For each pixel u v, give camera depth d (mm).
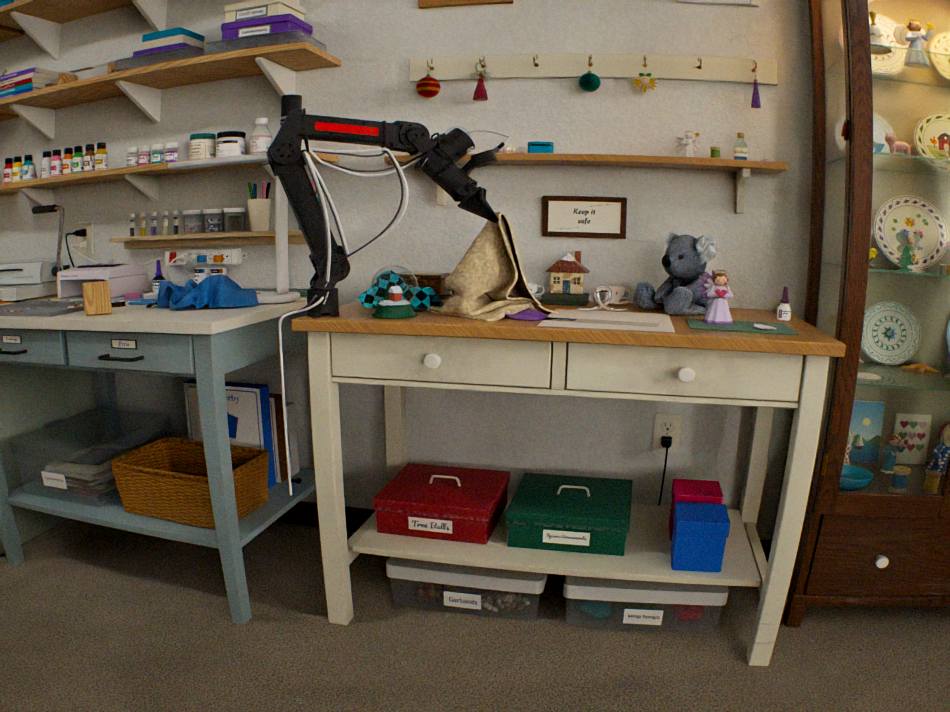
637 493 1820
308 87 1738
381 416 1916
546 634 1487
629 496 1597
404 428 1848
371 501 1987
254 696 1218
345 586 1489
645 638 1460
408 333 1279
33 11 1667
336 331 1308
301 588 1665
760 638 1308
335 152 1260
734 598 1619
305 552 1866
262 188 1766
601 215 1658
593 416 1795
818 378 1170
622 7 1532
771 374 1191
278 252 1583
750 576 1367
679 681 1292
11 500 1595
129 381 2075
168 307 1541
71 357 1393
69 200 1975
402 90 1692
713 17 1492
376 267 1819
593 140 1631
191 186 1874
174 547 1841
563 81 1609
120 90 1770
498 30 1607
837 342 1139
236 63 1599
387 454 1847
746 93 1525
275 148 1221
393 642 1445
